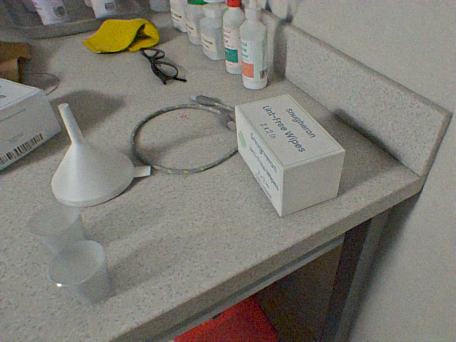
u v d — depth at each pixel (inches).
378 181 16.76
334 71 19.77
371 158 18.07
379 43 17.22
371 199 15.83
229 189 16.00
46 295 11.82
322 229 14.52
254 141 15.05
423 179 17.37
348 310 26.10
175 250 13.40
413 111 16.00
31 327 11.04
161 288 12.20
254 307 32.31
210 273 12.71
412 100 15.84
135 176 16.20
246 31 20.72
